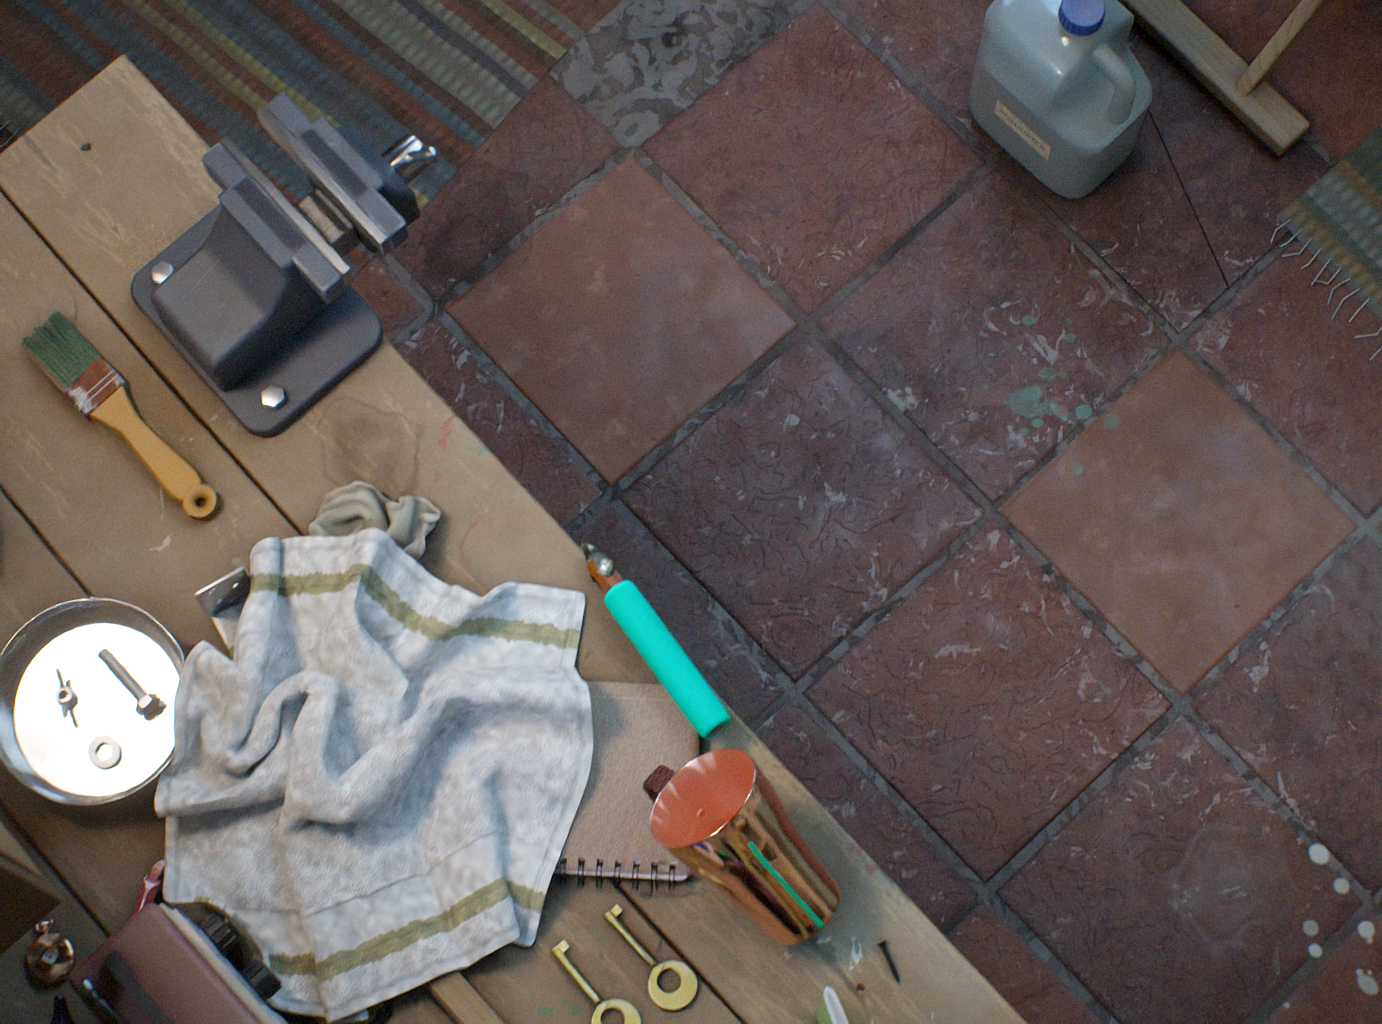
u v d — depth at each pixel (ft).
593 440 9.141
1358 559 8.985
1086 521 9.036
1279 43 9.245
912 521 9.040
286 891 5.745
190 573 6.009
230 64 9.583
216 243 5.961
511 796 5.772
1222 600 8.946
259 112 5.914
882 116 9.509
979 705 8.843
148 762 5.834
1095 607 8.946
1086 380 9.195
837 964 5.726
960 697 8.852
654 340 9.252
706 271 9.329
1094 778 8.764
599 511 9.068
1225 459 9.100
